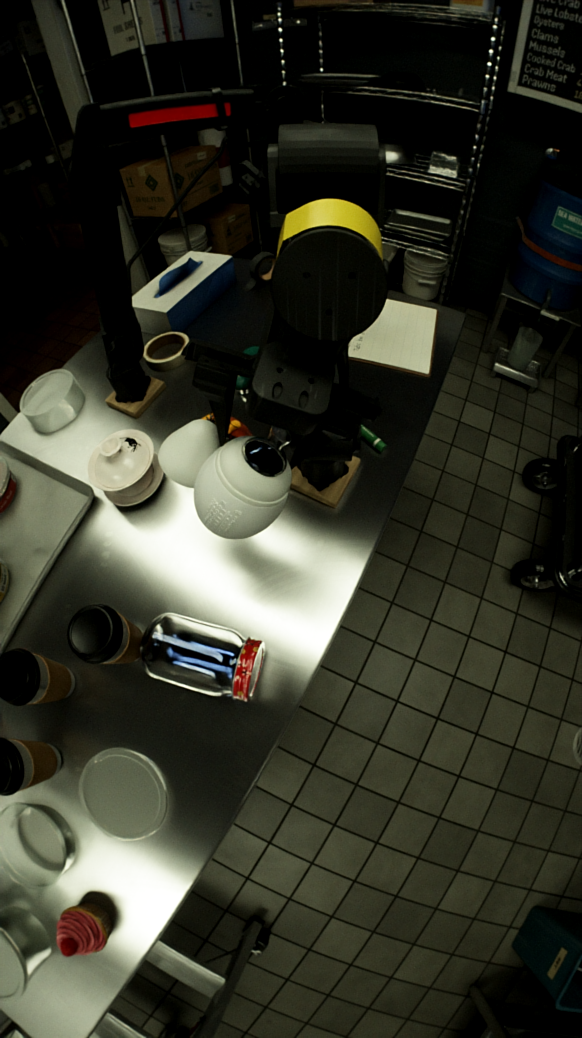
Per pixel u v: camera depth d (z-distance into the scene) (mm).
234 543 512
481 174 1402
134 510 546
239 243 2238
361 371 650
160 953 585
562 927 576
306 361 228
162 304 681
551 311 1486
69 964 239
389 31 954
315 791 1037
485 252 1756
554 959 500
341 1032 569
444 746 1071
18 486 580
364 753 1086
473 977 633
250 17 1052
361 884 870
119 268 433
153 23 846
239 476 317
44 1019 186
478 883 822
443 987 630
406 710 1141
